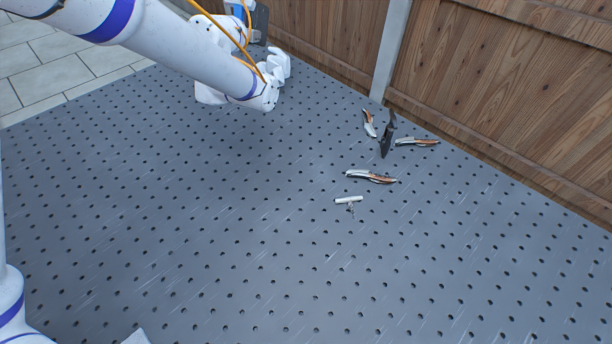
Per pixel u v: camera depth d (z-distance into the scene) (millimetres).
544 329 682
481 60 1416
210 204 901
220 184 948
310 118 1141
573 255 792
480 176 959
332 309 713
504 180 949
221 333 683
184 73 546
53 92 2564
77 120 1145
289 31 2341
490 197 909
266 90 770
